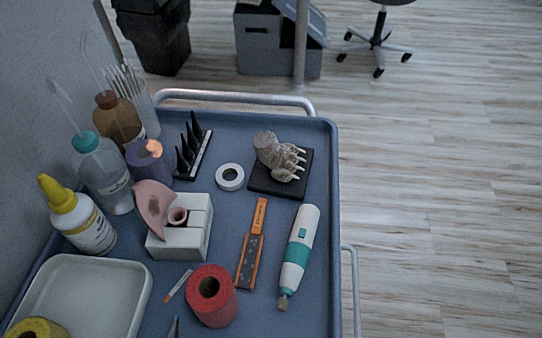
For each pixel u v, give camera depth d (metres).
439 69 2.130
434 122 1.843
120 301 0.453
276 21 1.815
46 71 0.503
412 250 1.391
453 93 1.989
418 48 2.272
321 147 0.622
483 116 1.869
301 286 0.467
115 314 0.443
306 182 0.559
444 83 2.046
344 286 1.304
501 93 1.986
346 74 2.105
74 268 0.482
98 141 0.454
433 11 2.571
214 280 0.411
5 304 0.462
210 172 0.589
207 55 2.240
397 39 2.340
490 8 2.592
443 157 1.692
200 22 2.497
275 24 1.829
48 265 0.465
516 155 1.696
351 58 2.207
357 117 1.871
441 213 1.496
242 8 1.836
